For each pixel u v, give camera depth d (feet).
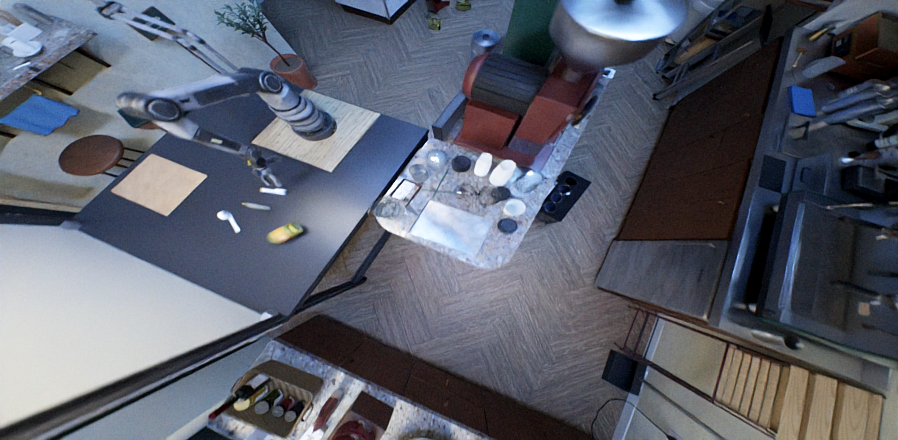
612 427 4.892
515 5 2.192
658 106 7.402
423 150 3.341
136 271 2.821
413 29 8.173
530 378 5.136
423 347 5.276
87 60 4.110
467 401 4.241
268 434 3.195
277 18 8.214
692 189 4.573
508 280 5.747
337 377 3.716
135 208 3.308
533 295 5.655
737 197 3.658
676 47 7.639
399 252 5.894
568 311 5.564
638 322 5.520
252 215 3.315
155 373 1.620
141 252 3.129
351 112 3.814
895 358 2.128
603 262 5.922
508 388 5.071
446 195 3.147
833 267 2.698
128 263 2.914
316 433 3.378
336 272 5.718
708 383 4.012
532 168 3.154
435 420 3.574
